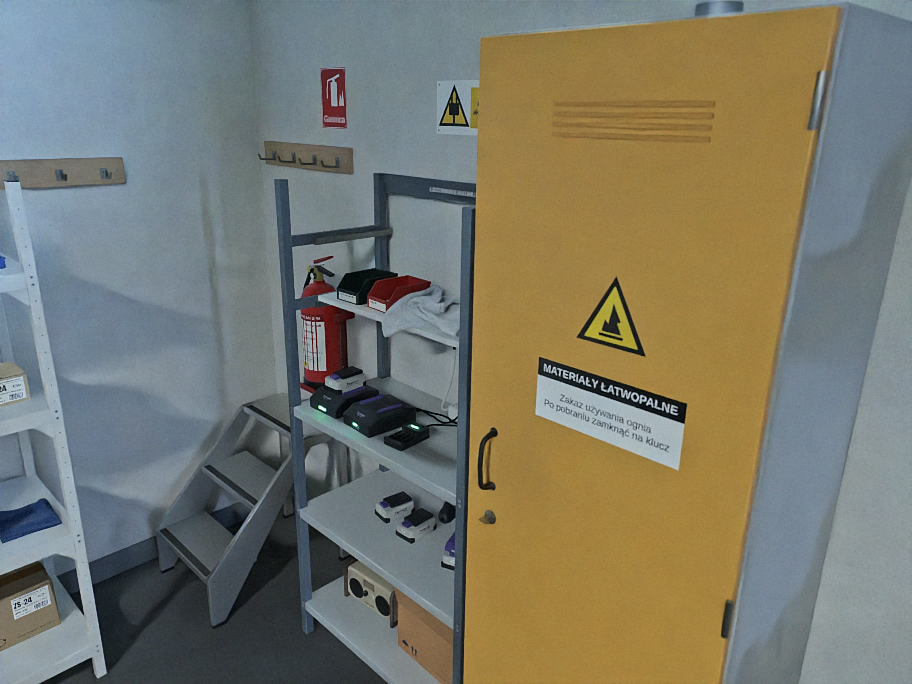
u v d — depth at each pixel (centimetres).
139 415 274.6
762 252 97.3
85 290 249.5
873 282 125.3
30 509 224.9
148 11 242.7
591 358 122.3
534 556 143.6
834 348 118.3
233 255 286.4
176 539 271.5
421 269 227.9
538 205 123.4
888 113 107.6
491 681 163.2
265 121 275.8
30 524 216.8
